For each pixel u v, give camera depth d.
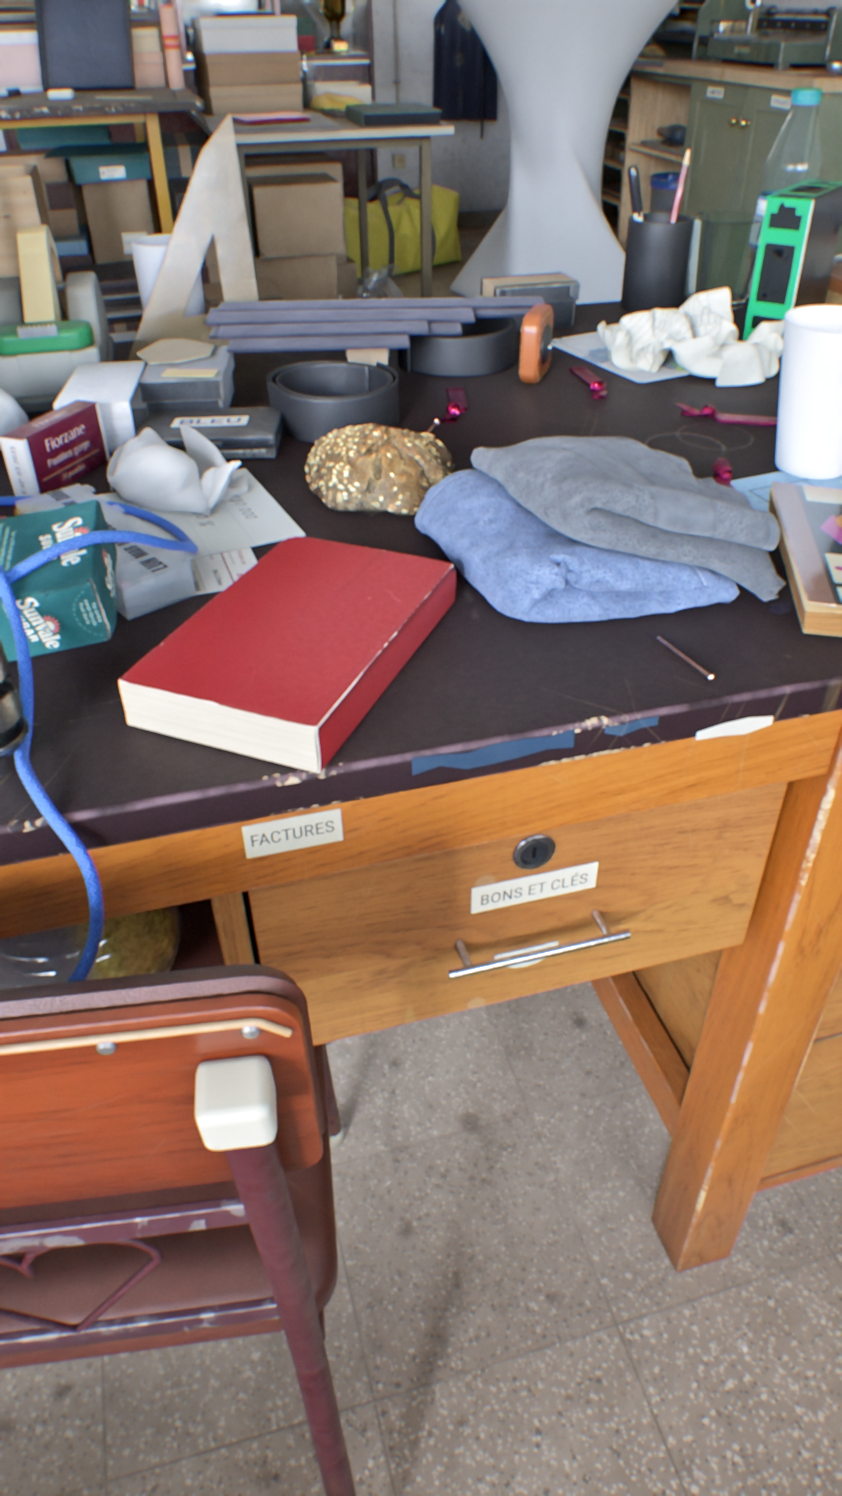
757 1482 0.877
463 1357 0.964
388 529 0.681
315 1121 0.411
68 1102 0.371
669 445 0.803
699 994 0.959
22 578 0.512
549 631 0.571
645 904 0.678
